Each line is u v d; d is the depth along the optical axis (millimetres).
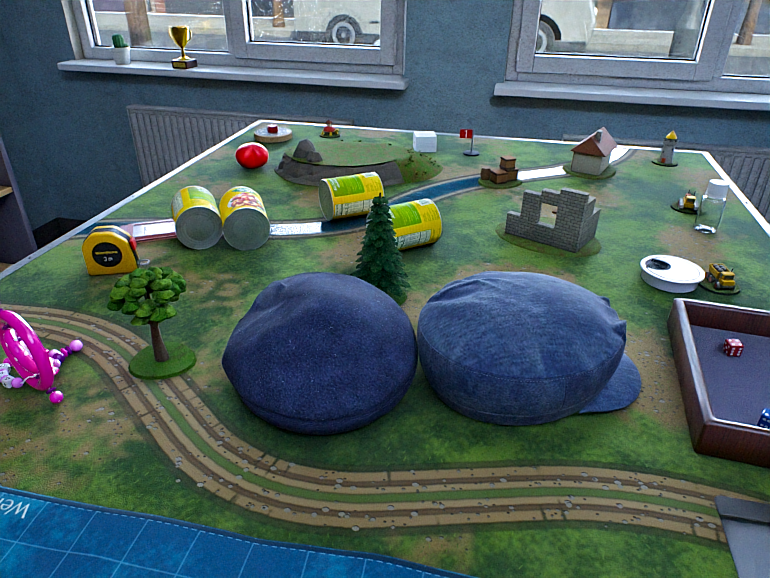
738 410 621
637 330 769
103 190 2918
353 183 1045
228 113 2499
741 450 561
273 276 887
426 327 622
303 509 517
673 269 876
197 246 963
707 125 2141
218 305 813
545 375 550
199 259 934
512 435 599
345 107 2423
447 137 1567
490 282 649
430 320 626
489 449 582
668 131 2182
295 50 2388
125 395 647
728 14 1988
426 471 556
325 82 2300
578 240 946
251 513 513
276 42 2425
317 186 1226
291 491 534
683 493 536
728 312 741
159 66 2483
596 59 2149
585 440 594
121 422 610
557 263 933
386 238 766
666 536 496
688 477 553
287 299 654
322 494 531
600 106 2194
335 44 2374
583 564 473
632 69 2138
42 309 800
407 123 2396
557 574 465
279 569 462
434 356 598
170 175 1277
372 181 1058
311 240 999
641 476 553
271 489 536
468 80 2258
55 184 2969
